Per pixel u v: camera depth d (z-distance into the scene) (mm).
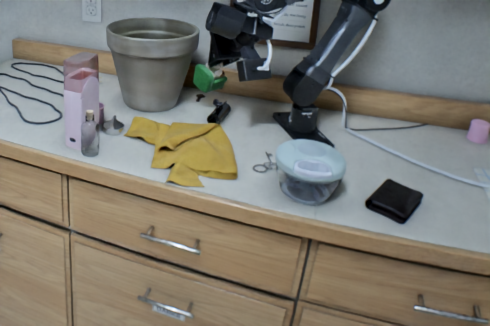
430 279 663
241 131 1056
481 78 993
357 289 726
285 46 1189
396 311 701
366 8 940
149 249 913
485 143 940
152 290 937
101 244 981
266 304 817
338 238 707
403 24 1054
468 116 1000
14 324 1197
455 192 774
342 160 763
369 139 980
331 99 1150
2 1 1616
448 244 643
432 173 842
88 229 977
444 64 1028
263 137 1024
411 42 1054
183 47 1084
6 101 1241
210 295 871
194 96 1266
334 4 1121
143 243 917
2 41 1661
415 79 1068
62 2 1500
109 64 1438
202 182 855
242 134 1041
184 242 869
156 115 1149
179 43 1074
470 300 637
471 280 631
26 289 1131
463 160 880
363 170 871
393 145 962
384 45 1086
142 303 959
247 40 957
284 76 1215
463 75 1012
